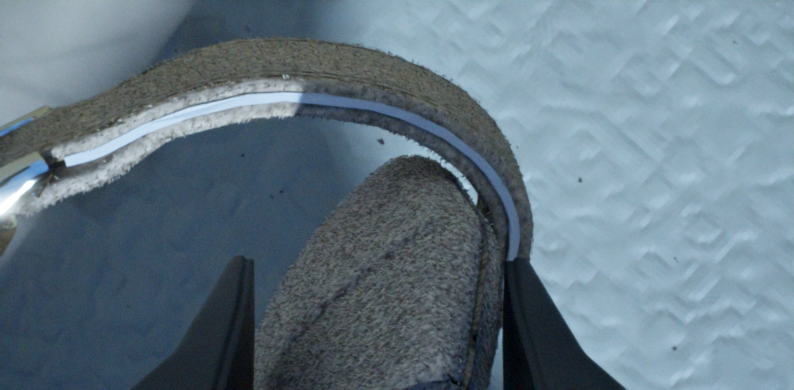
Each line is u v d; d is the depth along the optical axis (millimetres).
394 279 278
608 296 414
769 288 402
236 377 262
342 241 301
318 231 312
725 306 406
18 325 463
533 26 410
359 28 422
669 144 404
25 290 461
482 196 300
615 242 411
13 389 467
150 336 452
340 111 294
